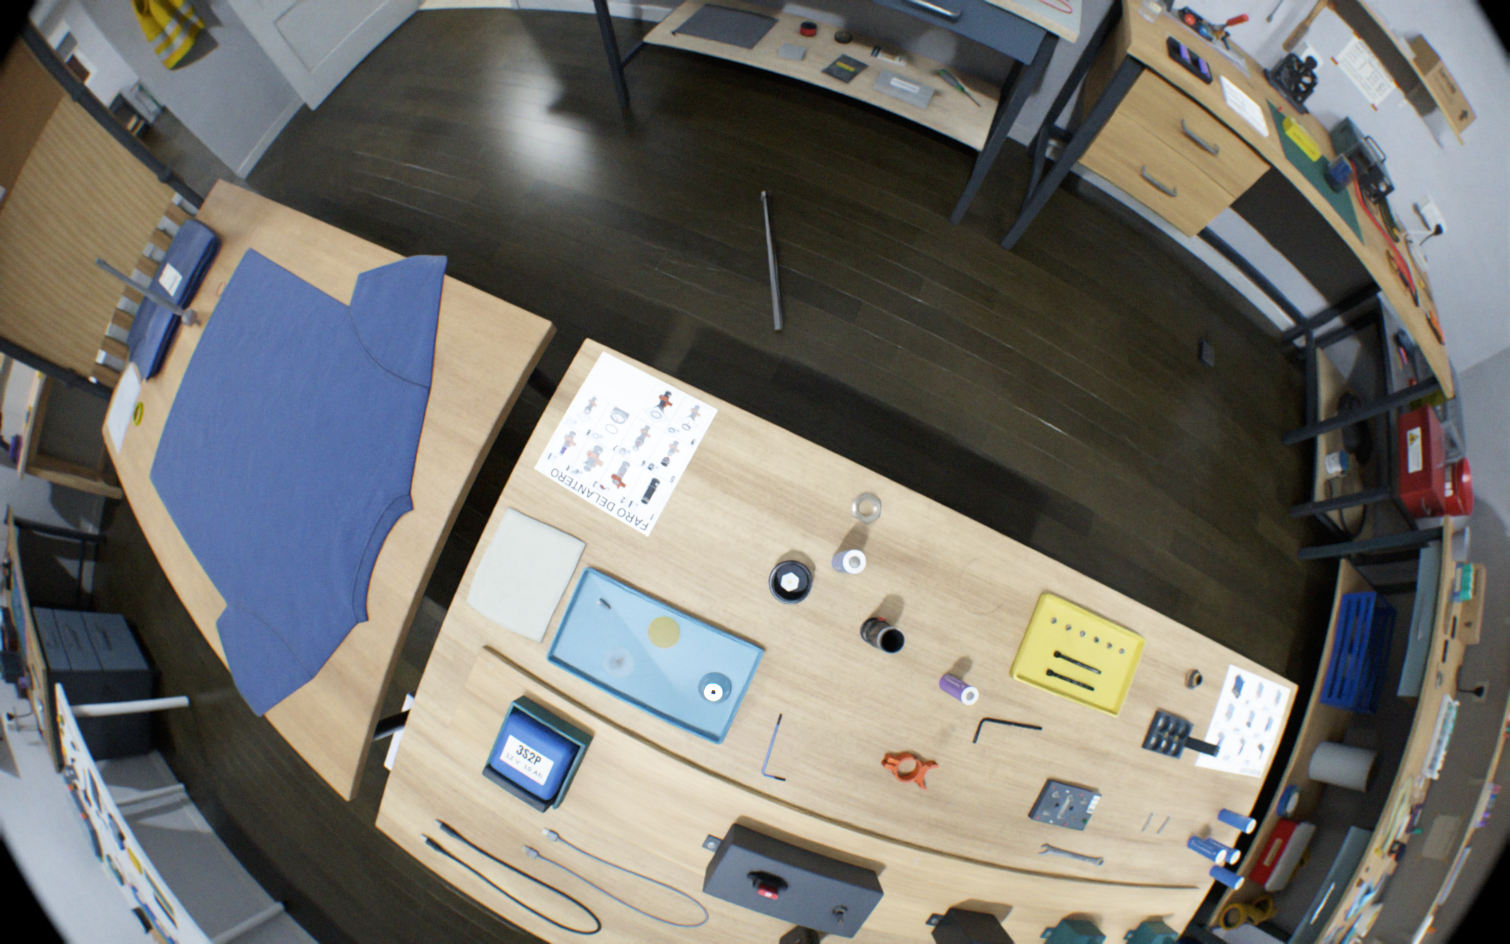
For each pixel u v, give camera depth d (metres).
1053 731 0.480
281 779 1.061
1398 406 0.808
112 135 0.317
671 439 0.548
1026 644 0.490
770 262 1.408
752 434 0.550
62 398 0.820
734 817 0.453
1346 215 0.582
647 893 0.439
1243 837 1.010
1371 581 1.069
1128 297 1.444
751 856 0.401
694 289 1.419
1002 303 1.423
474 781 0.463
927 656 0.502
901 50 1.412
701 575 0.519
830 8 1.404
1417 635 0.528
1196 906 0.394
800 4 1.431
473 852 0.441
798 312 1.406
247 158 1.573
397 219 1.496
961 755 0.477
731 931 0.429
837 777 0.474
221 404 0.552
